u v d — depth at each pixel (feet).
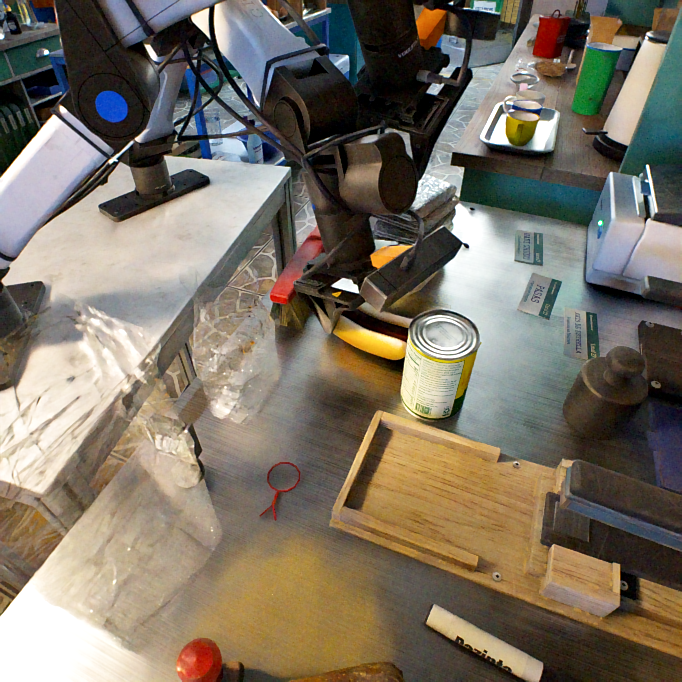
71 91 1.234
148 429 1.354
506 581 1.298
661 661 1.156
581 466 1.198
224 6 1.445
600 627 1.208
